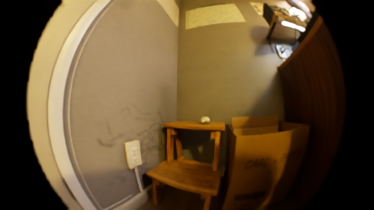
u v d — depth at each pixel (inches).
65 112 4.24
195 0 31.91
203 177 12.28
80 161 4.61
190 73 28.27
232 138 13.09
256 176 8.38
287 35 13.70
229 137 16.99
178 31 31.80
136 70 14.72
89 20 4.49
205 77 26.45
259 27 20.54
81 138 5.72
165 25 22.87
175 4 28.88
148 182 14.09
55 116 2.77
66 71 3.94
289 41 15.50
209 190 8.98
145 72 16.87
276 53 18.50
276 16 9.89
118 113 11.37
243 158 9.65
